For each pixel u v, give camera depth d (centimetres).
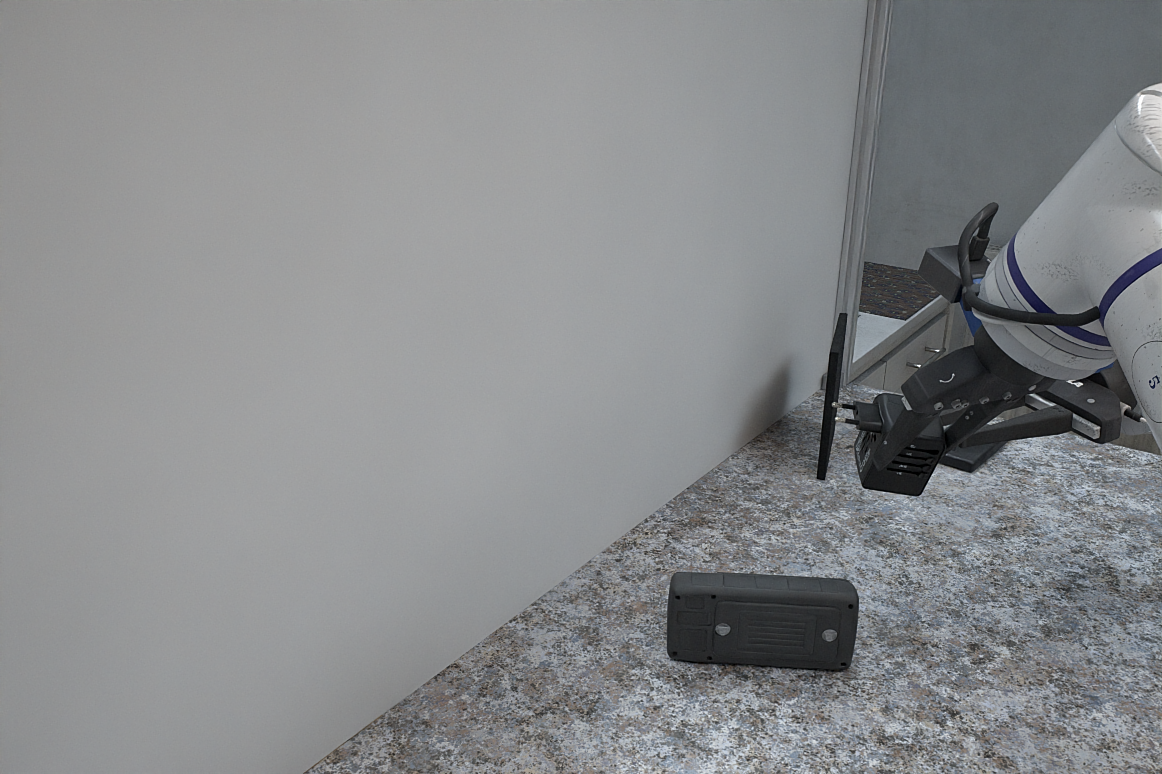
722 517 138.0
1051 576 125.8
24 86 61.2
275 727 90.1
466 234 95.7
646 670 108.4
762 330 154.2
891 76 317.2
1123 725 101.6
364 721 99.7
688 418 141.0
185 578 78.7
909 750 98.0
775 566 127.1
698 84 123.3
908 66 313.5
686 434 141.6
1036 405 91.1
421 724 100.5
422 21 85.4
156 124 68.4
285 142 77.1
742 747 98.1
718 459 151.8
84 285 66.9
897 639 113.9
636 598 120.5
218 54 71.0
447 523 103.2
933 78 310.5
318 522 88.7
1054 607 119.8
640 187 118.0
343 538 91.6
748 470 150.6
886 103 320.5
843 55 155.4
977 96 305.0
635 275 121.5
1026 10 291.0
